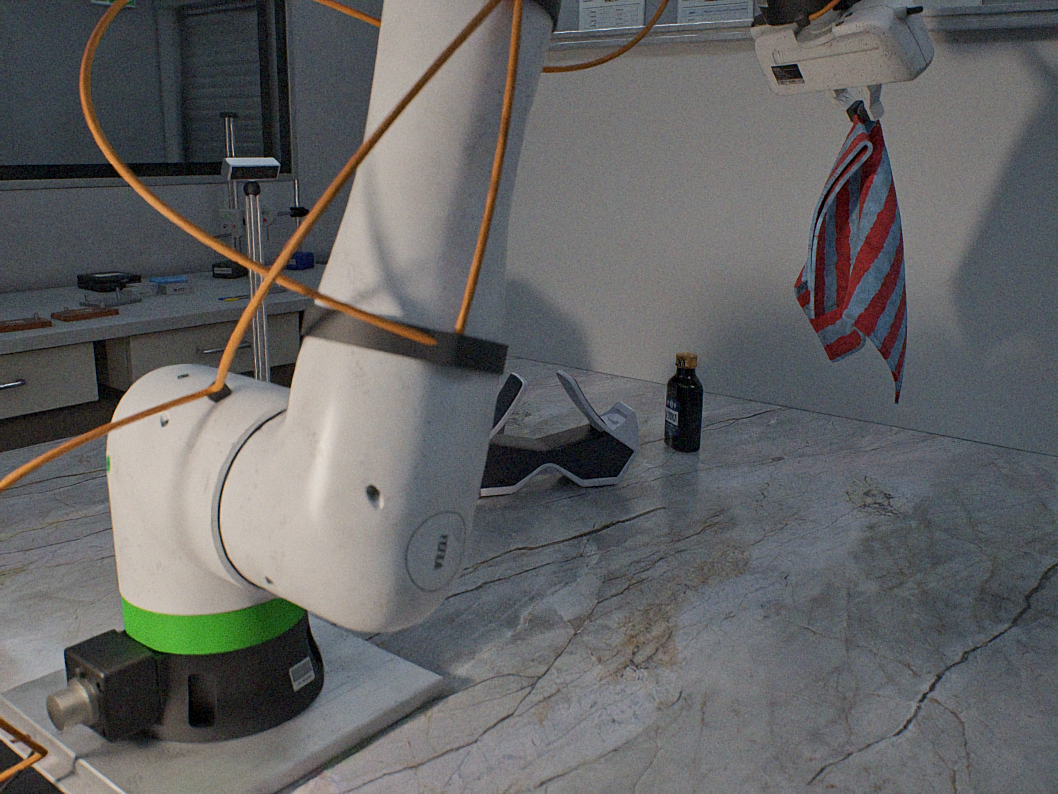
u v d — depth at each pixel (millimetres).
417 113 555
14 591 959
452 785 681
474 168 561
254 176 1576
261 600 700
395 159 558
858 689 807
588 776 692
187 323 2164
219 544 610
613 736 740
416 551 558
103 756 678
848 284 1058
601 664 843
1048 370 1412
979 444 1482
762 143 1619
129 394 698
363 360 546
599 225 1851
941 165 1451
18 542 1076
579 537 1114
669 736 741
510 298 2022
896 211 1048
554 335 1968
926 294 1500
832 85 1021
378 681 781
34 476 1287
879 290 1035
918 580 1012
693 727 752
